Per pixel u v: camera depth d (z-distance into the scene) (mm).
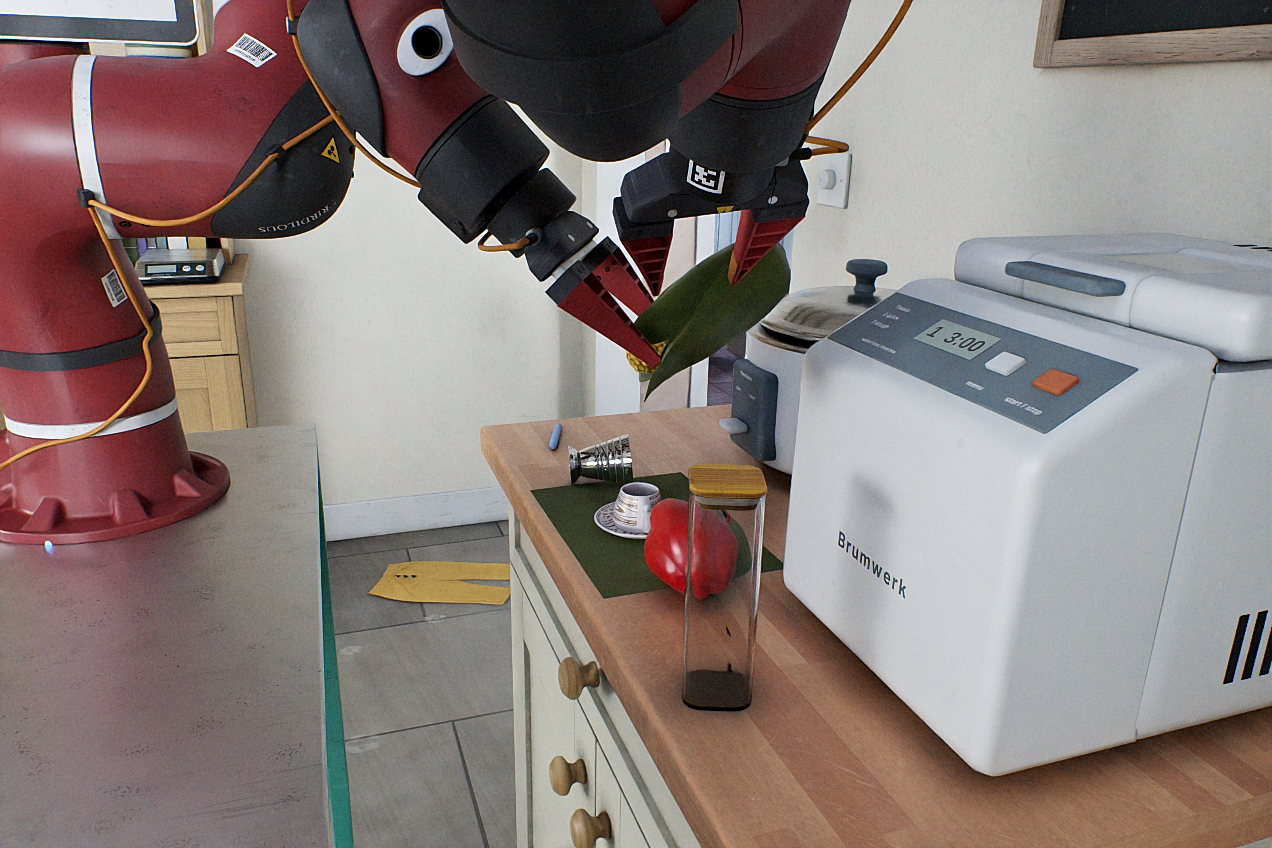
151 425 840
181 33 768
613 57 306
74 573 743
